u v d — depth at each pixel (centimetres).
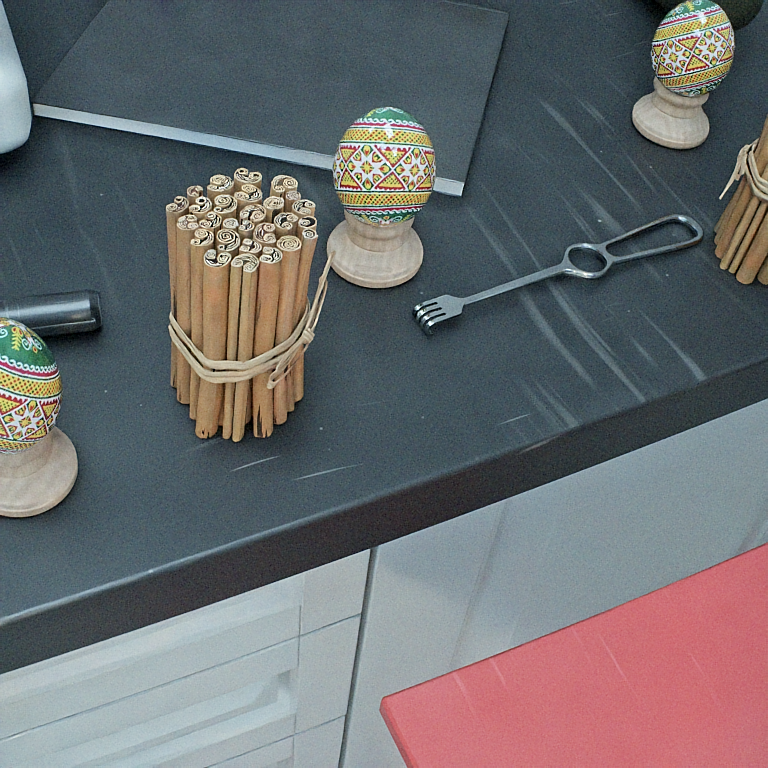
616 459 63.2
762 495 79.2
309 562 45.7
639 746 42.5
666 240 55.8
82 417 45.4
